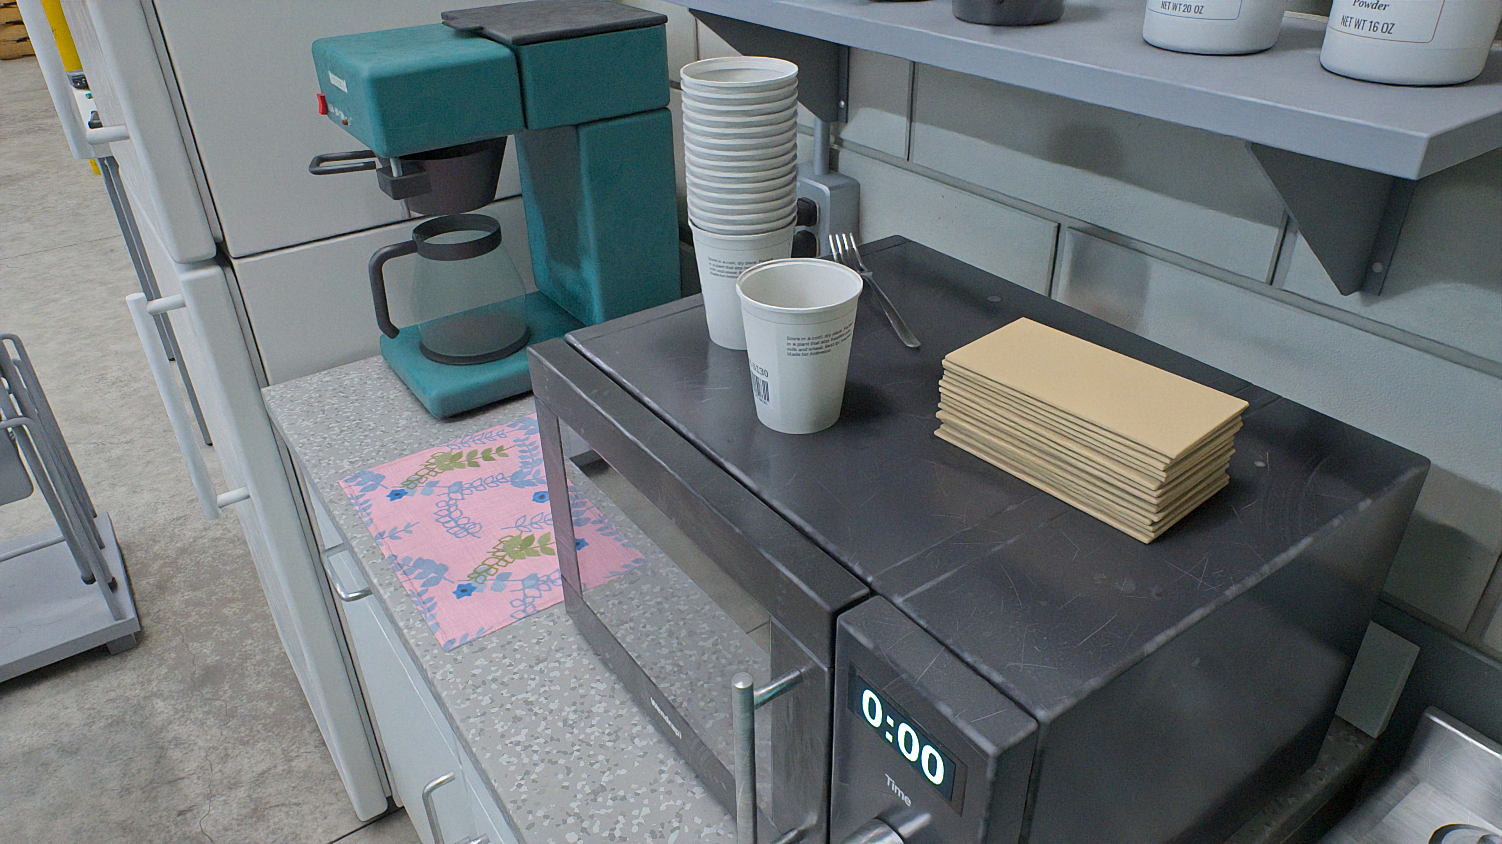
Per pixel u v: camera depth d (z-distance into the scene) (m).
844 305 0.616
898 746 0.506
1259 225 0.768
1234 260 0.794
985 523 0.579
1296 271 0.756
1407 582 0.760
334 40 1.153
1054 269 0.953
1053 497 0.599
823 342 0.626
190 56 1.156
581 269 1.303
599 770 0.793
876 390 0.712
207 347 1.299
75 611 2.197
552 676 0.880
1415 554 0.748
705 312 0.828
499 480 1.138
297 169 1.271
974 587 0.532
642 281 1.320
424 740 1.217
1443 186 0.658
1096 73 0.590
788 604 0.558
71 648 2.128
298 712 2.054
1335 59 0.551
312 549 1.513
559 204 1.296
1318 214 0.636
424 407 1.284
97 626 2.154
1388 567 0.663
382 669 1.352
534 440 1.209
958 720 0.459
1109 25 0.691
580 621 0.897
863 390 0.713
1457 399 0.691
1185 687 0.539
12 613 2.196
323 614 1.557
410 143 1.076
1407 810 0.759
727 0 0.864
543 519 1.074
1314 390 0.773
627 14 1.193
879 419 0.679
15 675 2.085
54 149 5.630
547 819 0.756
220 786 1.902
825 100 1.109
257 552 1.795
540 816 0.758
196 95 1.175
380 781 1.768
